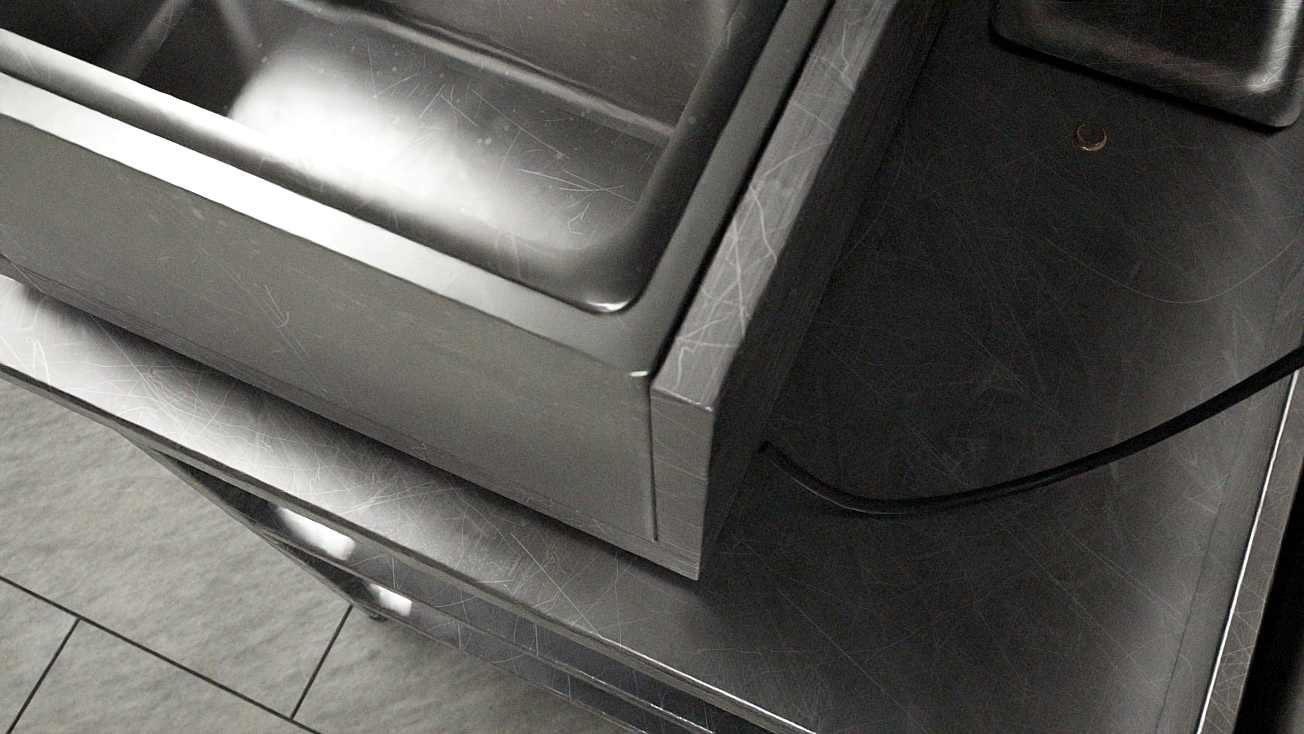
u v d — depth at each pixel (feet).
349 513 1.981
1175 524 1.951
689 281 1.167
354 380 1.642
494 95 1.817
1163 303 2.097
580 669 3.164
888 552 1.942
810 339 2.083
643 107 1.772
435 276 1.174
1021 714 1.846
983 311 2.097
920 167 2.206
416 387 1.529
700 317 1.167
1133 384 2.042
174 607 4.886
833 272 2.129
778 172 1.225
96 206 1.415
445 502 1.985
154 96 1.245
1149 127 2.229
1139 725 1.837
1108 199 2.174
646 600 1.920
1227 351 2.061
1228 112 2.218
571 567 1.942
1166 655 1.875
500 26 1.763
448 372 1.400
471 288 1.168
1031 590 1.916
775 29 1.275
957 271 2.126
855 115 1.317
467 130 1.794
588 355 1.141
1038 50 2.277
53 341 2.105
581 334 1.148
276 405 2.054
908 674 1.871
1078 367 2.055
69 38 1.738
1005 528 1.953
